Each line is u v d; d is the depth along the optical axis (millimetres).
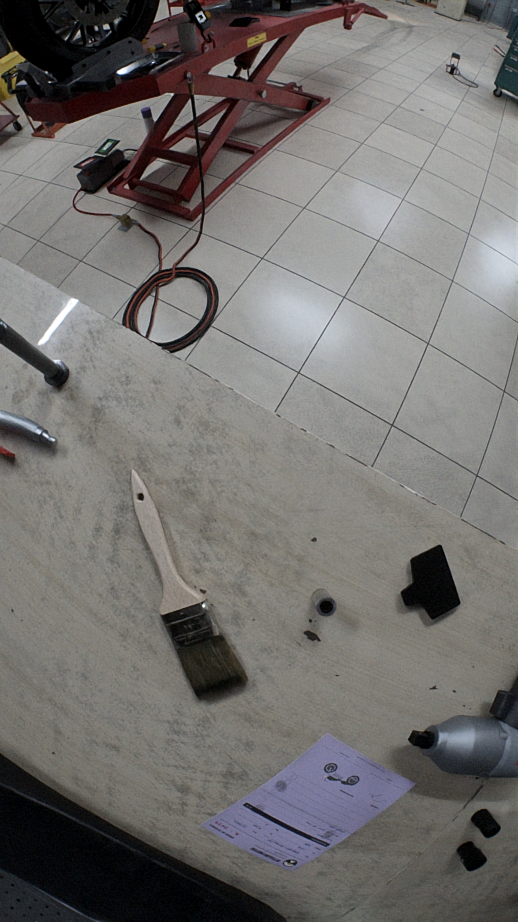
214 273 1456
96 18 691
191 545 322
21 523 321
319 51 2349
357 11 1319
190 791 235
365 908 149
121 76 796
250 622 301
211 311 1385
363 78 2144
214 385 369
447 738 217
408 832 207
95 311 397
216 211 1573
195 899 134
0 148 1927
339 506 334
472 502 1180
